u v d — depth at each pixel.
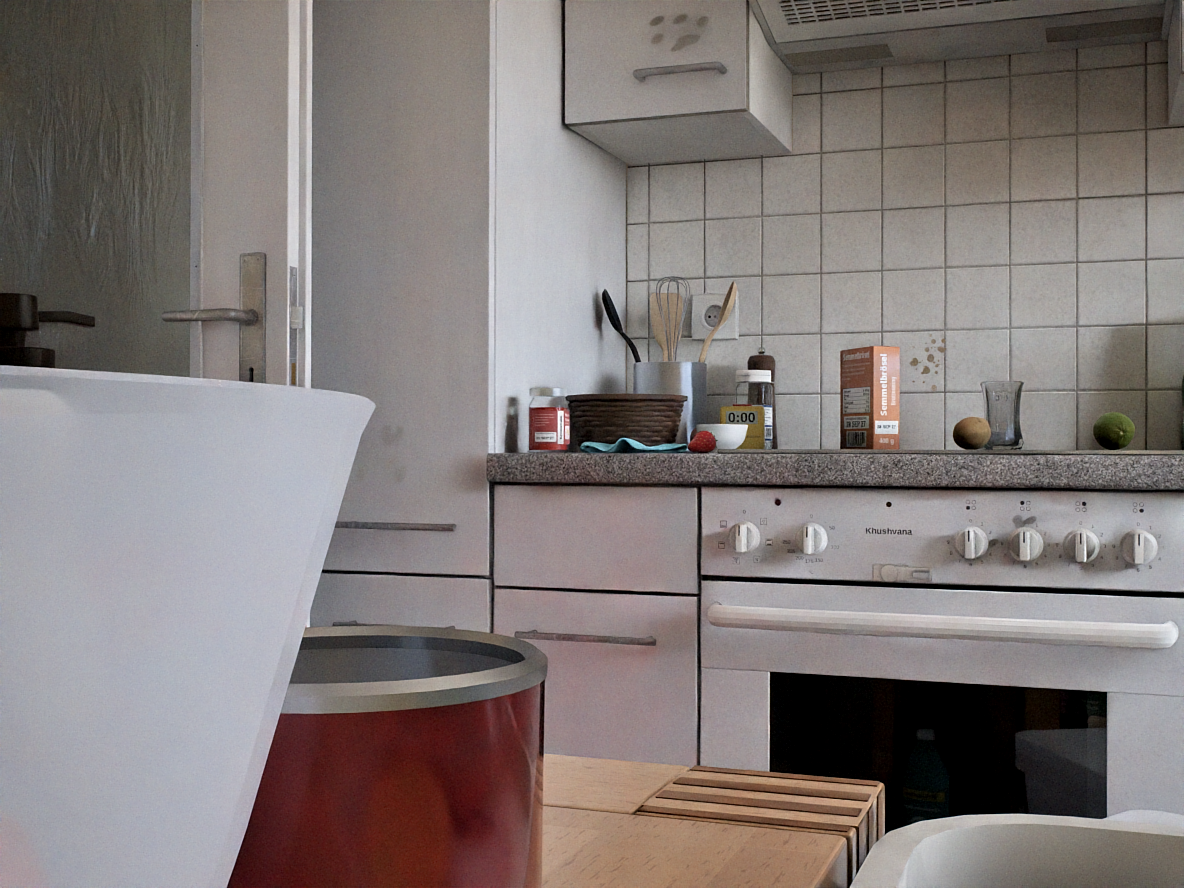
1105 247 2.191
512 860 0.264
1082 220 2.203
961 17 2.066
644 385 2.267
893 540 1.721
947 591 1.697
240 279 1.884
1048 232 2.221
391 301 1.971
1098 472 1.618
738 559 1.790
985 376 2.254
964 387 2.265
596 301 2.323
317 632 0.321
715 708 1.799
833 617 1.685
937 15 2.066
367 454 1.983
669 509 1.823
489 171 1.919
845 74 2.338
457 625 1.928
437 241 1.946
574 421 2.102
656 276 2.453
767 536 1.777
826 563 1.750
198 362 1.911
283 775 0.243
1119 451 1.662
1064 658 1.649
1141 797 1.618
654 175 2.455
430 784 0.249
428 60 1.953
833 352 2.341
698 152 2.367
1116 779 1.628
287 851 0.243
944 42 2.176
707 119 2.130
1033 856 0.443
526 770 0.269
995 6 2.028
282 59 1.870
